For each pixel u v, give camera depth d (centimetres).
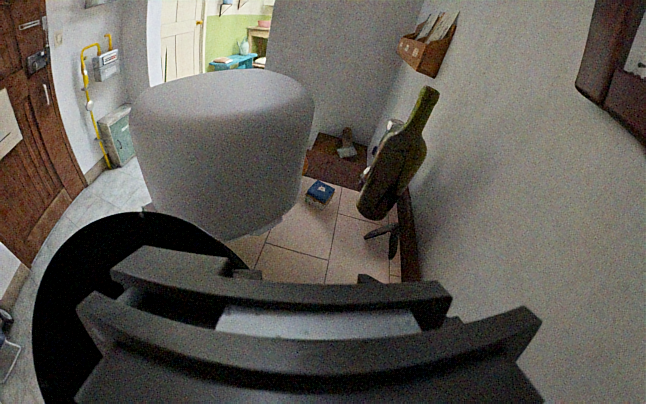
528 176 18.5
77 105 81.7
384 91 110.4
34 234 56.2
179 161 16.0
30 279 43.9
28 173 49.0
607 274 5.9
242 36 274.0
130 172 135.6
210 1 169.7
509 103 23.0
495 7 23.8
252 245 36.8
